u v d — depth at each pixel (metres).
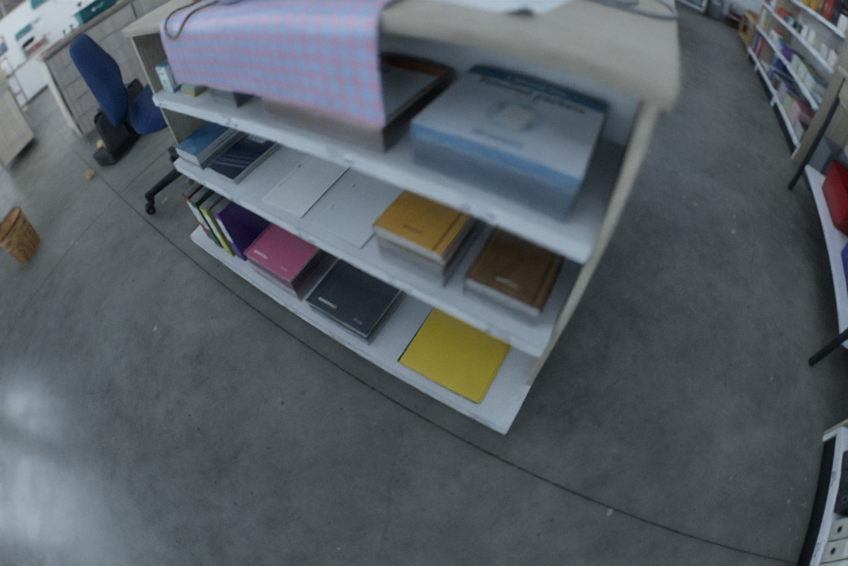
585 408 1.024
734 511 0.734
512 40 0.346
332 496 0.921
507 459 0.962
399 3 0.410
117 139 1.854
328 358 1.167
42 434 0.940
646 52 0.325
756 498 0.733
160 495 0.882
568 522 0.835
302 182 0.986
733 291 1.197
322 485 0.939
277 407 1.077
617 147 0.627
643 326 1.158
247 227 1.200
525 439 0.991
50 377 1.100
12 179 2.301
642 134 0.353
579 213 0.536
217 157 1.105
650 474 0.876
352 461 0.981
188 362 1.164
